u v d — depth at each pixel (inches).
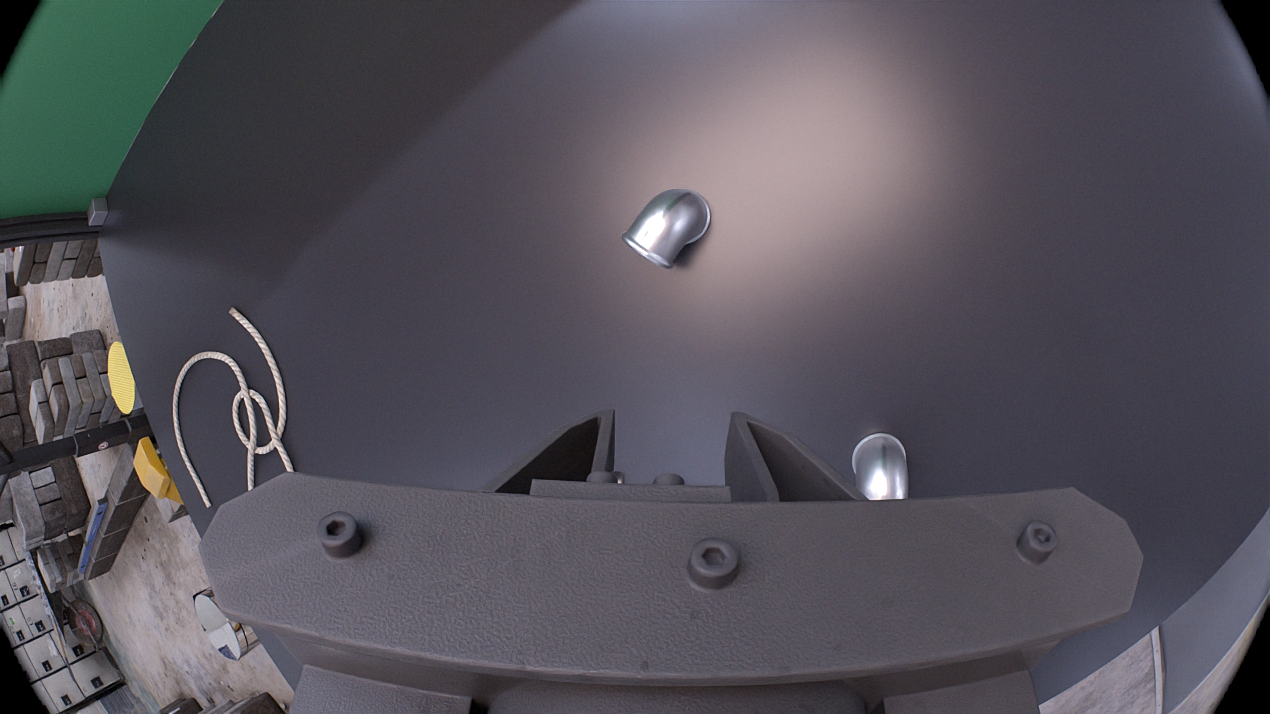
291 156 24.07
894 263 17.72
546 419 21.89
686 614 2.04
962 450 17.78
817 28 17.26
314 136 23.52
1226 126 12.31
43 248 41.11
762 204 18.68
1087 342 16.00
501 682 2.70
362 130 22.69
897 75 16.76
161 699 103.72
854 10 16.79
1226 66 11.40
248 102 24.69
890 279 17.83
